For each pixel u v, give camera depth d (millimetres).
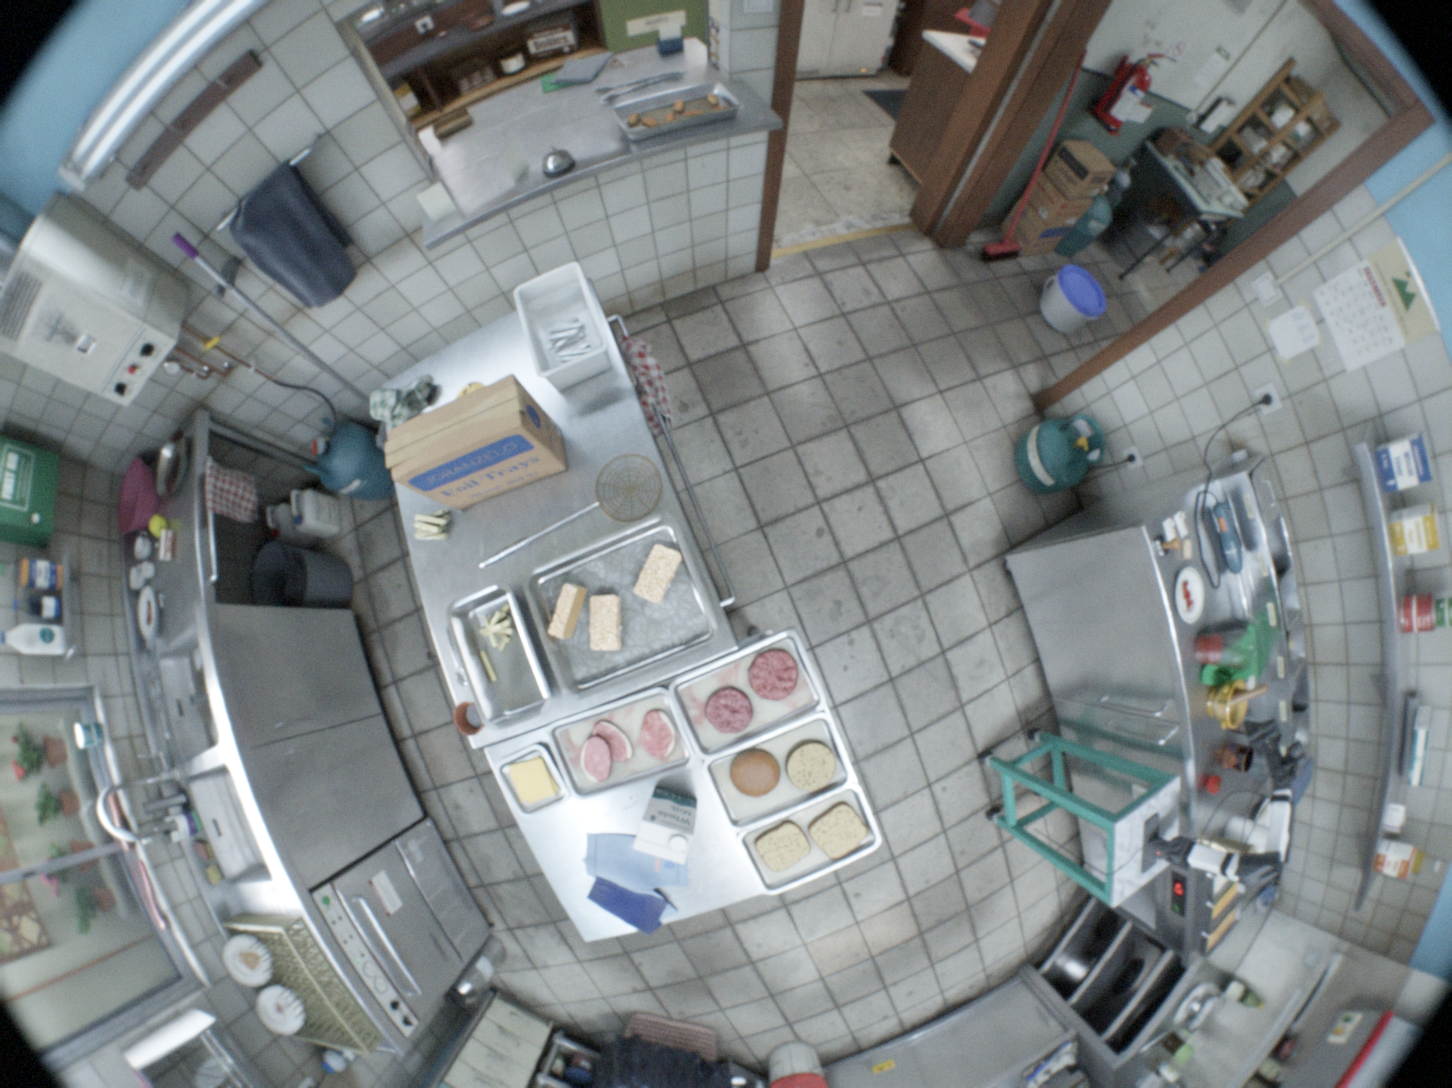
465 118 892
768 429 1859
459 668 861
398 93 1378
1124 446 1458
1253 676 835
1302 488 690
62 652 422
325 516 1695
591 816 869
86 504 634
